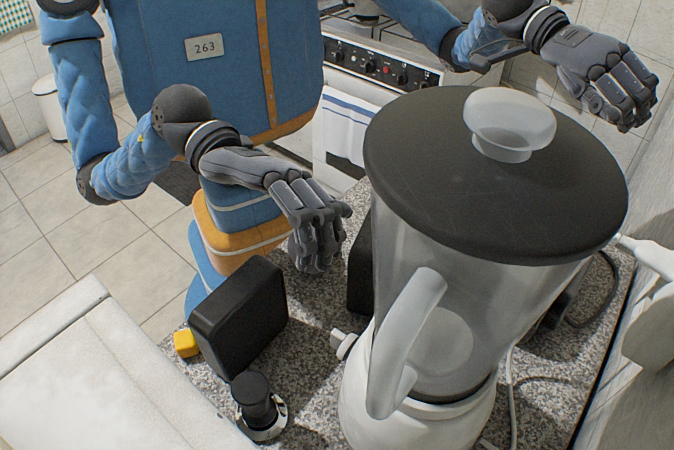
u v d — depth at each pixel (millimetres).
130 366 237
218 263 1091
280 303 521
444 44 788
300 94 863
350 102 1377
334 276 631
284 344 549
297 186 406
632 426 333
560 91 1584
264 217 1083
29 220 1852
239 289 455
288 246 618
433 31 778
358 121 1401
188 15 641
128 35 642
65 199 1967
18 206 1919
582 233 181
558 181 203
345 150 1529
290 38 770
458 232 180
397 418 355
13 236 1773
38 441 197
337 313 586
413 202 191
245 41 719
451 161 210
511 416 478
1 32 1855
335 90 1405
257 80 777
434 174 204
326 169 1767
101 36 615
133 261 1712
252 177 398
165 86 707
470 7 1292
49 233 1799
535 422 479
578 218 187
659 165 971
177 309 1562
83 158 624
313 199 402
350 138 1470
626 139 1505
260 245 1081
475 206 189
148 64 679
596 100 410
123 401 221
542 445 458
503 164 210
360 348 402
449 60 795
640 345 330
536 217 186
